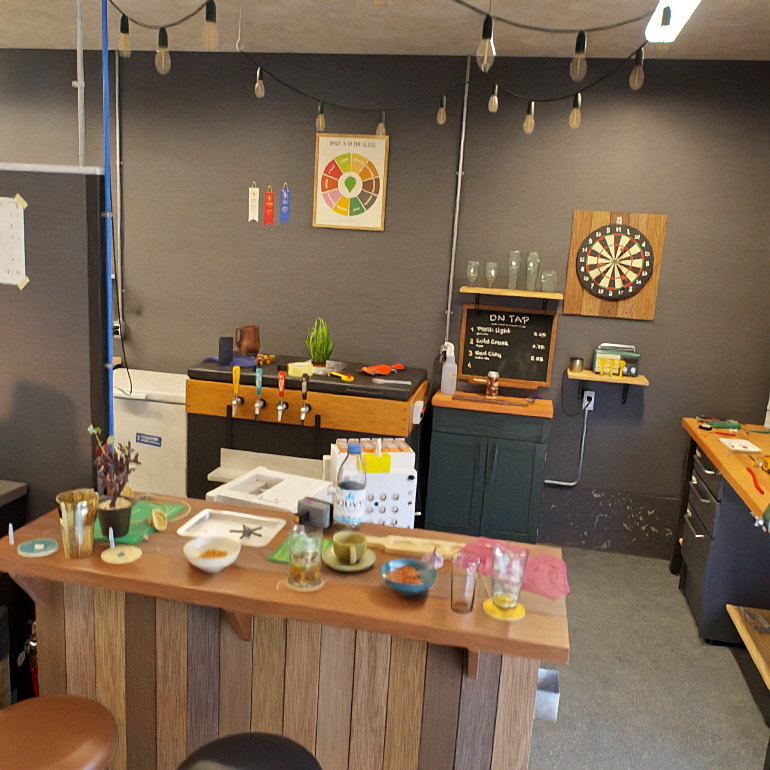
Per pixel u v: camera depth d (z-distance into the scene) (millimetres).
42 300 2445
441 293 4332
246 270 4546
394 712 1901
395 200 4283
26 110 4635
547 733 2744
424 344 4411
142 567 1858
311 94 4264
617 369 4088
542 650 1622
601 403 4269
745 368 4075
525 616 1733
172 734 2053
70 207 2361
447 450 4214
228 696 1994
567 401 4305
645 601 3828
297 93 4279
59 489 2573
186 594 1778
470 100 4096
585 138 4015
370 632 1871
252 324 4605
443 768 1904
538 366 4292
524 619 1719
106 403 2503
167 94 4434
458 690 1853
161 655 2010
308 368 3885
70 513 1841
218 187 4481
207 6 1786
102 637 2038
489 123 4099
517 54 3962
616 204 4047
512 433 4114
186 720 2035
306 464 3878
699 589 3448
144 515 2178
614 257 4072
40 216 2388
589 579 4042
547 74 3992
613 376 4090
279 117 4326
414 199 4260
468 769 1889
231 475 3875
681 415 4192
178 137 4471
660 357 4154
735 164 3893
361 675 1900
